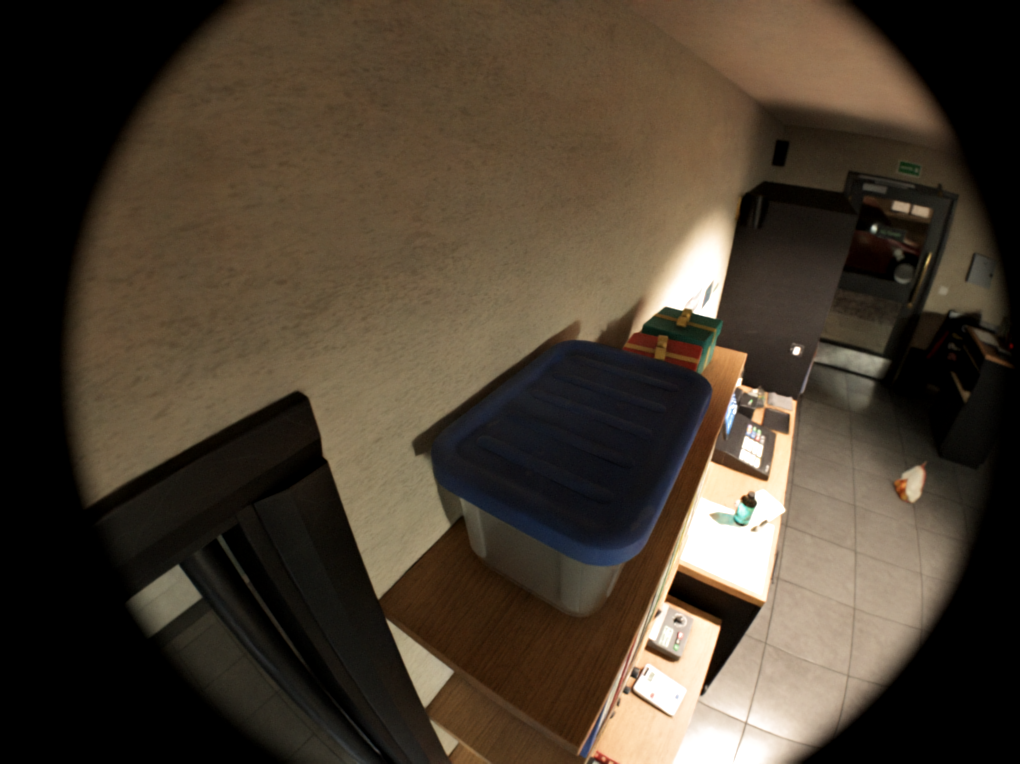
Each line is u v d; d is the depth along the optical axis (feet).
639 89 2.269
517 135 1.481
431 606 1.508
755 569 4.647
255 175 0.794
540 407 1.652
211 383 0.832
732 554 4.841
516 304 1.795
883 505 9.199
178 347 0.756
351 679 1.487
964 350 10.673
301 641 1.474
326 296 1.023
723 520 5.294
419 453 1.511
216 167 0.724
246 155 0.765
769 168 11.097
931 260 11.858
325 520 1.138
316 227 0.947
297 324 0.976
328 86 0.861
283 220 0.874
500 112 1.368
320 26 0.795
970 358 10.633
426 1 0.990
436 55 1.078
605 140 2.084
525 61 1.394
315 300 1.000
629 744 3.560
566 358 2.002
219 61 0.657
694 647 4.391
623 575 1.635
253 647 1.284
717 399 2.723
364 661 1.464
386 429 1.333
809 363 7.717
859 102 4.419
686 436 1.489
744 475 6.005
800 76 3.384
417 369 1.381
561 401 1.676
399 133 1.063
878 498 9.404
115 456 0.686
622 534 1.125
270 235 0.859
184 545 0.819
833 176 12.568
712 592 4.661
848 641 6.473
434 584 1.588
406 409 1.388
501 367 1.833
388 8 0.910
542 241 1.835
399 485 1.462
